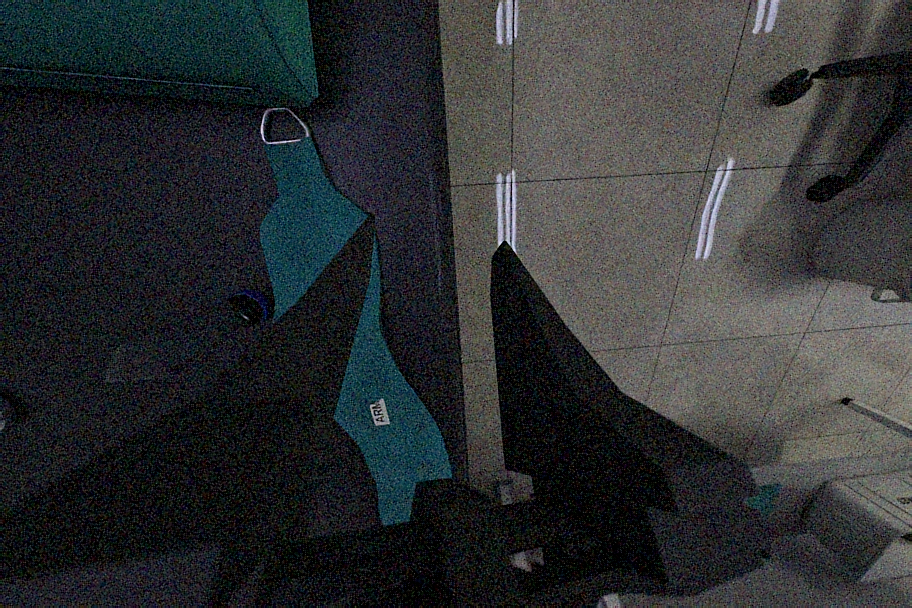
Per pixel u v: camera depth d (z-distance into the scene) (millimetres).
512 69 641
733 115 711
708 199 790
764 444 1224
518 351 83
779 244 859
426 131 206
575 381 64
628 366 1001
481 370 961
